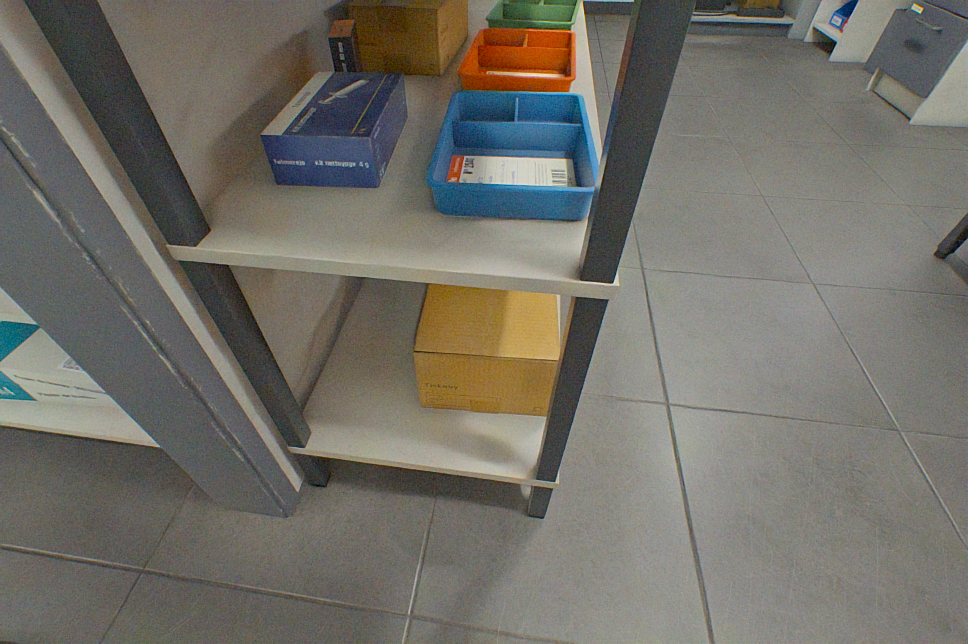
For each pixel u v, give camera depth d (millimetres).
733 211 1466
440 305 740
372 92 563
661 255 1309
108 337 465
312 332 825
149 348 468
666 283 1224
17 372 783
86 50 320
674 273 1253
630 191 335
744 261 1287
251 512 801
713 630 678
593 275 396
